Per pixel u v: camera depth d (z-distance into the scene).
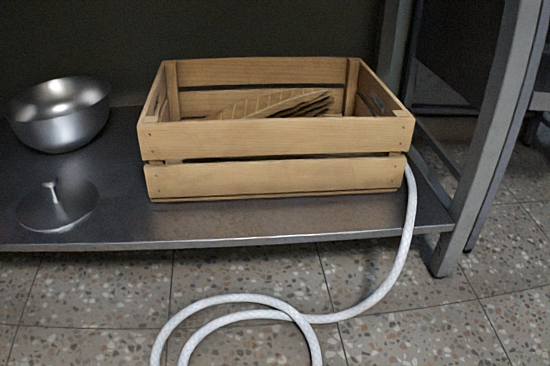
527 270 0.829
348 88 0.976
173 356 0.662
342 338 0.703
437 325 0.720
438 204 0.768
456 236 0.736
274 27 1.054
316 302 0.771
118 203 0.749
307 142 0.699
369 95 0.895
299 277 0.823
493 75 0.569
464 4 0.798
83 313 0.722
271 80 0.970
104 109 0.886
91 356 0.646
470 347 0.674
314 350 0.661
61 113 0.998
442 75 0.945
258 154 0.703
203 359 0.661
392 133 0.705
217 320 0.711
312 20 1.051
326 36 1.082
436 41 0.953
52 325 0.690
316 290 0.796
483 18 0.737
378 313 0.748
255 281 0.812
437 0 0.914
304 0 1.015
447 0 0.867
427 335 0.702
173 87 0.928
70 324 0.697
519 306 0.745
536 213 1.000
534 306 0.742
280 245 0.898
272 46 1.086
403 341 0.694
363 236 0.710
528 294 0.770
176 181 0.719
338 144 0.708
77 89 0.995
